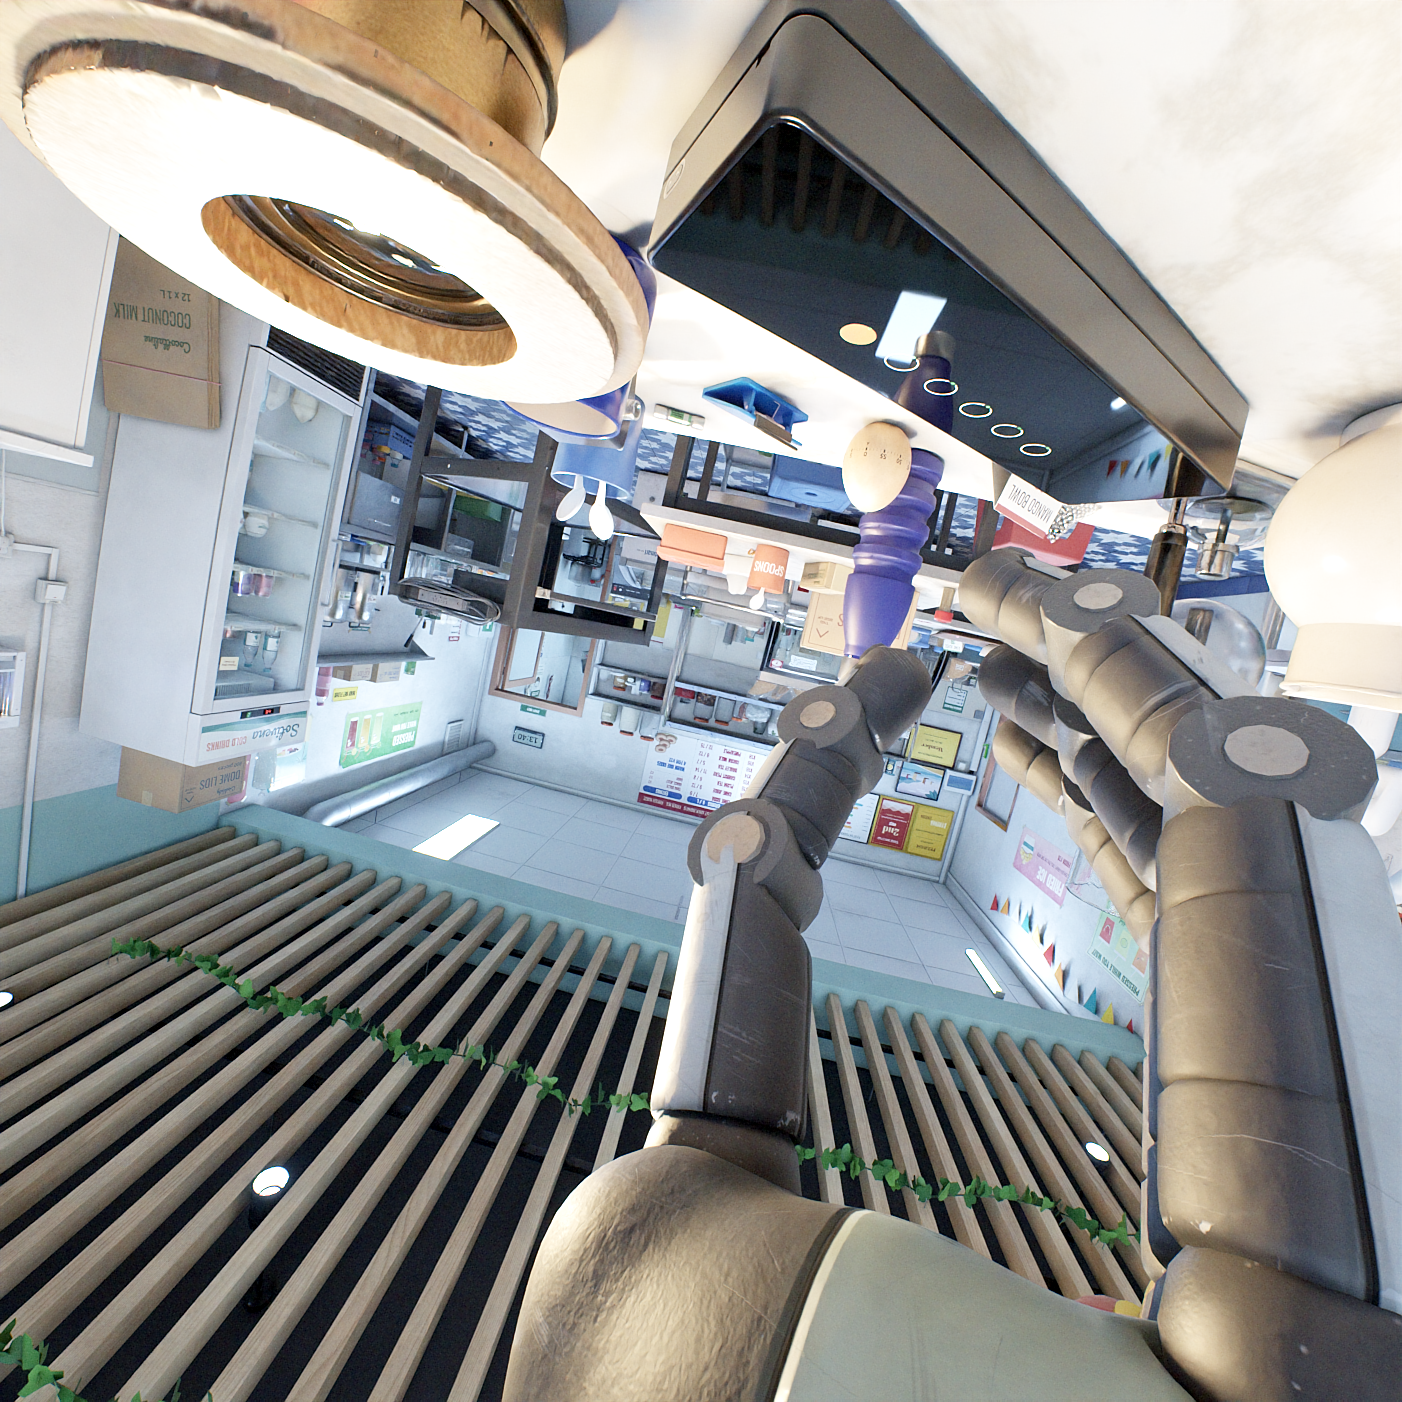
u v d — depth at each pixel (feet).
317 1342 4.489
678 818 20.160
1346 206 0.659
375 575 11.913
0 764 6.695
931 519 5.631
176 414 6.774
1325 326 0.856
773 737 19.763
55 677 7.118
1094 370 0.844
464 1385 3.624
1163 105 0.604
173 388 6.689
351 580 11.219
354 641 13.015
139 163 0.480
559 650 27.781
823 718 0.405
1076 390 0.911
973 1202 5.611
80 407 3.471
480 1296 5.121
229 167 0.465
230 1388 3.320
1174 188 0.700
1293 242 0.728
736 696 18.719
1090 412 0.967
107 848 8.260
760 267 0.795
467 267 0.560
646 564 12.639
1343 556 0.973
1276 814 0.174
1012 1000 12.777
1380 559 0.928
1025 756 0.412
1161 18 0.524
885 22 0.566
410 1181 6.029
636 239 1.068
